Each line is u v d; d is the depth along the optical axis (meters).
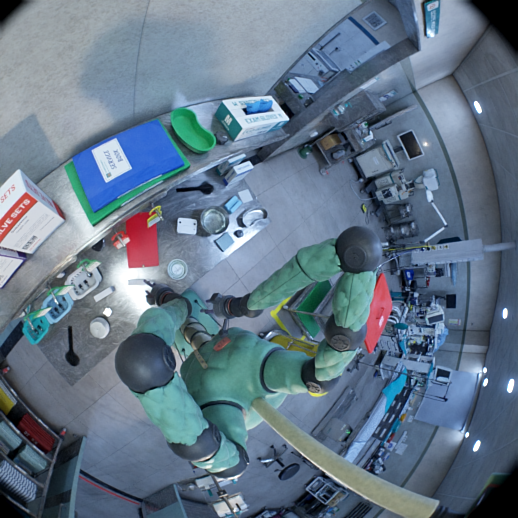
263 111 0.543
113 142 0.351
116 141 0.354
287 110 1.901
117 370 0.215
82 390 1.104
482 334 2.331
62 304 0.605
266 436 1.937
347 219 2.969
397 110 2.169
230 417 0.426
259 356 0.566
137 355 0.221
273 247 2.194
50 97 0.135
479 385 1.640
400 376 2.145
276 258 2.200
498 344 1.276
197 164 0.488
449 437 1.355
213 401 0.473
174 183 0.452
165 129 0.429
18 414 0.493
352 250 0.310
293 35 0.307
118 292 0.750
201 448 0.222
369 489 0.129
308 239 2.468
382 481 0.133
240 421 0.429
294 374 0.485
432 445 1.555
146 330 0.285
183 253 0.910
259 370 0.544
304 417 2.258
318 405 2.401
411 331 2.287
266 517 1.484
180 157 0.432
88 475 0.748
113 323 0.722
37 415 0.717
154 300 0.632
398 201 3.353
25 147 0.168
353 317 0.342
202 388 0.501
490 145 0.920
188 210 0.936
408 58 0.506
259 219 1.118
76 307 0.642
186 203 0.933
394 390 2.148
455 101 1.135
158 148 0.406
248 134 0.550
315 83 1.691
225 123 0.518
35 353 0.918
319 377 0.418
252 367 0.549
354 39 1.610
